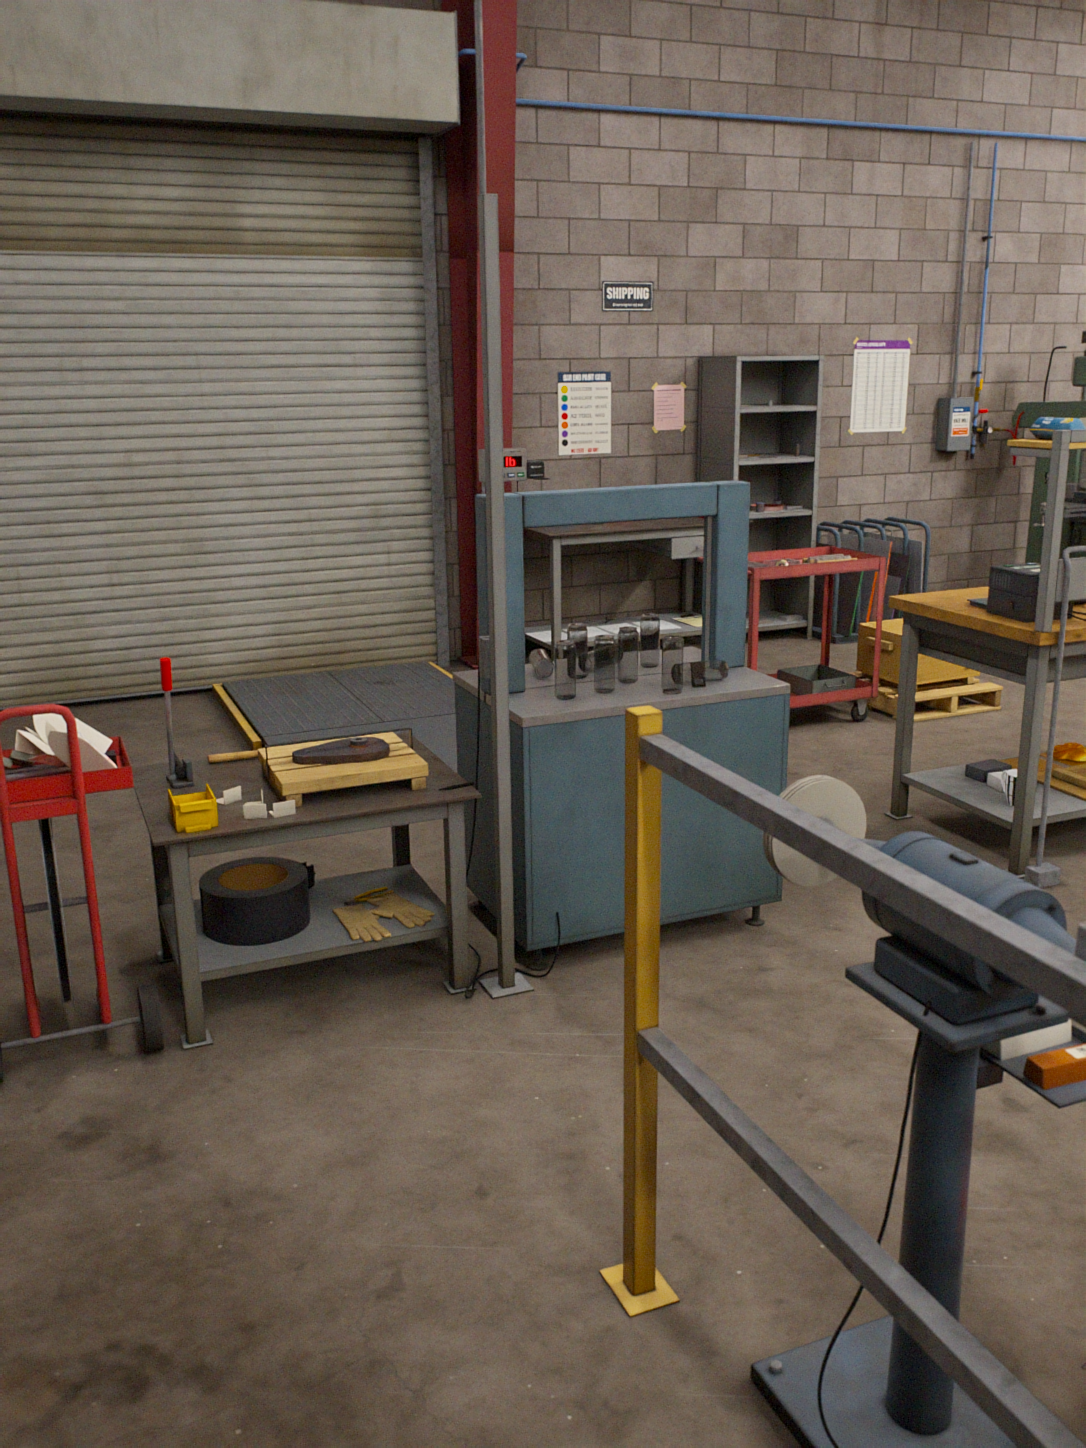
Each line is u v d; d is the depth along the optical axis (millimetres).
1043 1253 2604
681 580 8493
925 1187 2013
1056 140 8781
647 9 7457
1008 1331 2396
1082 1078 1943
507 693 3507
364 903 3901
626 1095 2409
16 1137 3057
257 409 7086
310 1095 3214
